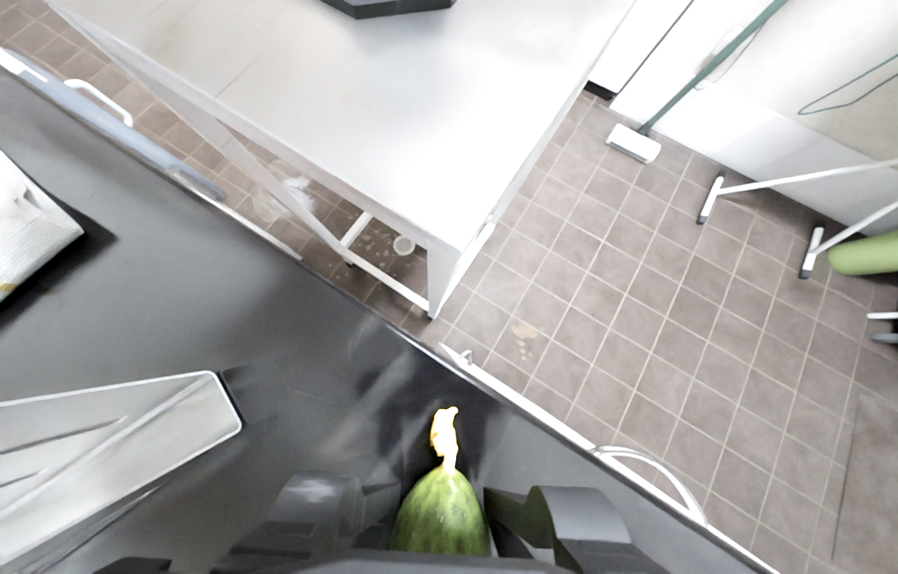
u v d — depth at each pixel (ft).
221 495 0.422
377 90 0.612
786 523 2.961
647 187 3.940
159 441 0.429
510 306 3.477
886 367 3.388
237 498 0.421
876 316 3.472
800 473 3.082
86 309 0.486
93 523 0.291
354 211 3.753
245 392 0.458
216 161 3.897
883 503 3.018
